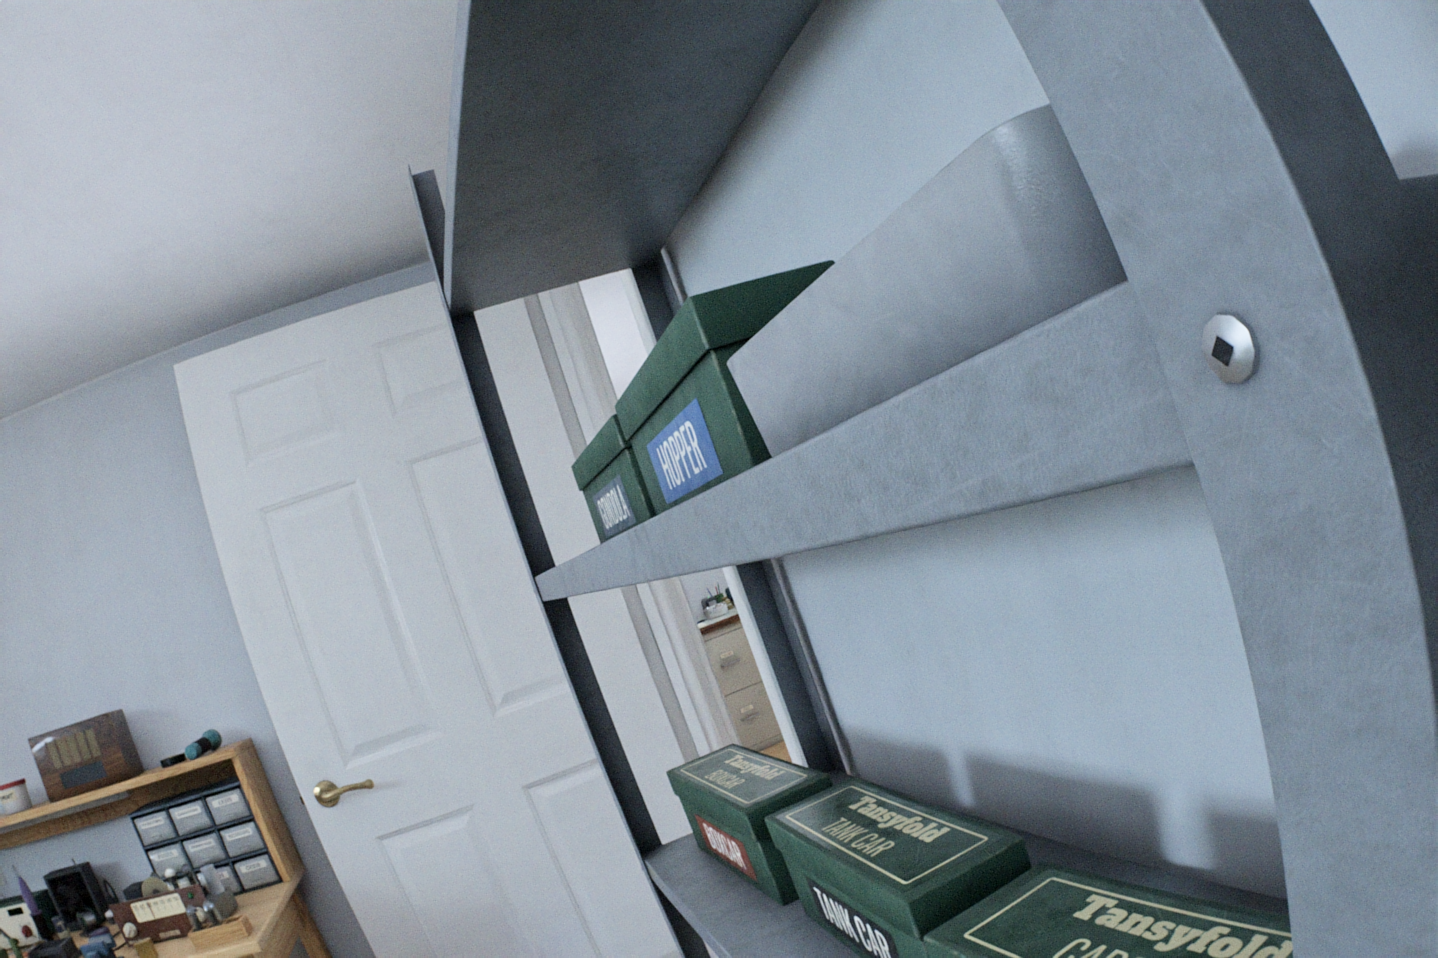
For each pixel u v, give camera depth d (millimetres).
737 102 772
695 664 2293
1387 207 98
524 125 675
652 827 1064
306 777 1836
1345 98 99
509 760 2003
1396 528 89
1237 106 93
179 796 1764
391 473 2019
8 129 919
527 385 2159
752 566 1153
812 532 266
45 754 1598
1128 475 140
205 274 1731
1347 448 94
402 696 1947
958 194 214
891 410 204
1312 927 112
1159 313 118
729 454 498
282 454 1938
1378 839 98
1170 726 555
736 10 608
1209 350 109
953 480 189
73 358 1753
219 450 1884
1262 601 114
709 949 2073
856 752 1105
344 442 1992
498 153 705
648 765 2108
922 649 864
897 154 650
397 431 2038
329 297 2158
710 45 650
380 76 1342
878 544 885
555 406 2174
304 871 1889
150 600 1907
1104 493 562
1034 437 159
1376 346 91
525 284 1066
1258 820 486
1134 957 333
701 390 508
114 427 1931
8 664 1737
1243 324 104
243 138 1319
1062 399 149
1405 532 88
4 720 1706
